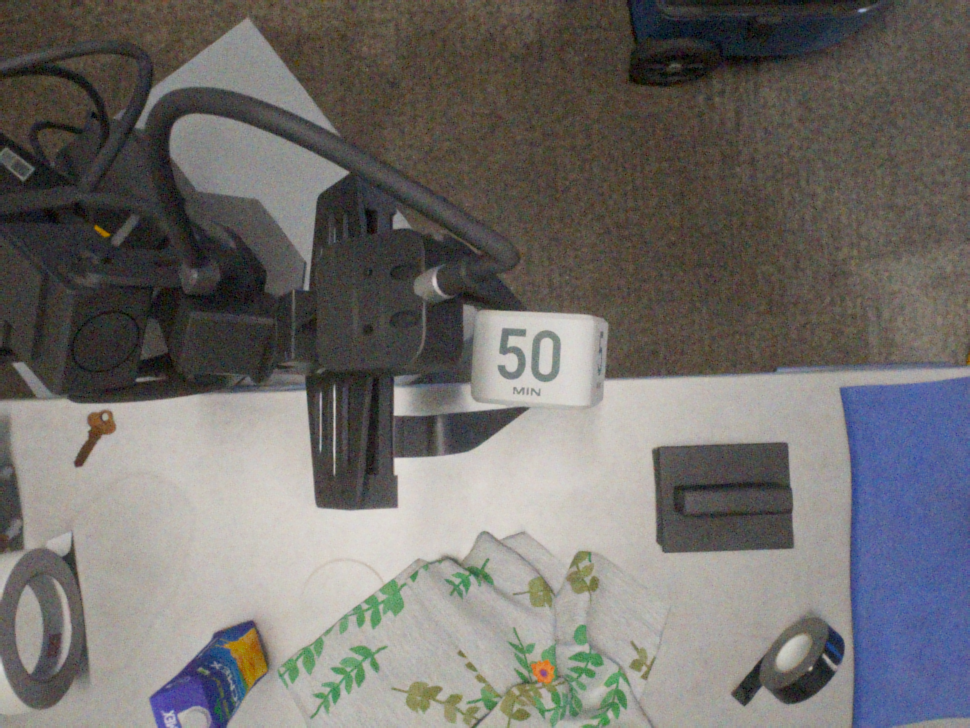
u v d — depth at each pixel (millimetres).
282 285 860
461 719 660
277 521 675
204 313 321
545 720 625
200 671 536
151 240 703
